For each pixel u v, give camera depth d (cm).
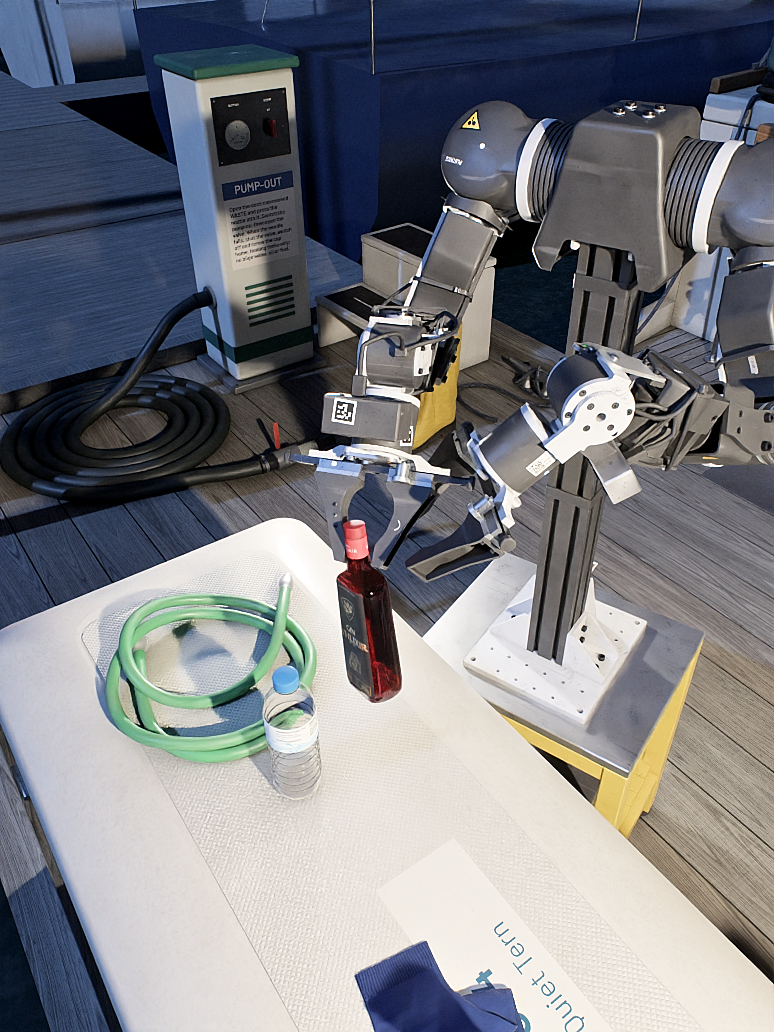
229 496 244.3
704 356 310.5
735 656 191.3
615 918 81.4
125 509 240.0
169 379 294.4
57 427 268.5
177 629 113.4
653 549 222.0
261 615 115.3
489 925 80.8
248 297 279.8
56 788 98.8
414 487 73.4
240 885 84.4
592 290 91.5
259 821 90.0
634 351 314.9
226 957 79.3
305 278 289.3
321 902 82.9
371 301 305.3
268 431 273.2
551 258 89.9
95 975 138.0
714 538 225.3
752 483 244.7
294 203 272.8
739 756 169.7
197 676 106.6
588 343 69.2
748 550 221.1
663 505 237.5
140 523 234.6
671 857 152.6
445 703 103.3
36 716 106.1
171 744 94.8
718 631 197.7
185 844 88.2
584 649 121.3
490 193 90.0
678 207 80.5
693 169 79.1
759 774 166.4
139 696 102.2
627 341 96.0
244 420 279.0
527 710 120.1
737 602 205.4
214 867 86.0
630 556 219.9
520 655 127.3
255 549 127.0
